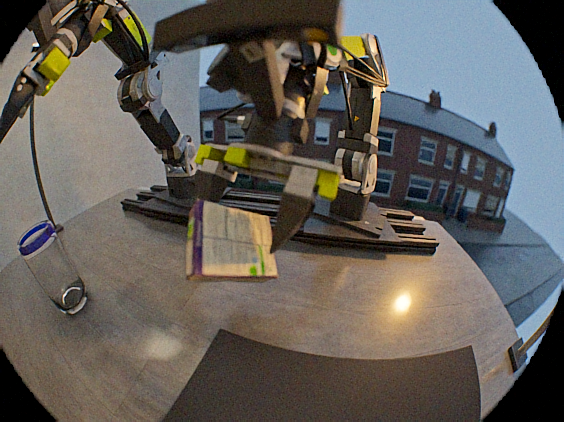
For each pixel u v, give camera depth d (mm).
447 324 141
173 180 425
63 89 359
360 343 159
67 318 118
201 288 241
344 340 166
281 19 51
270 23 54
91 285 194
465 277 209
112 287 206
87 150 646
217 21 58
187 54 1202
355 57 170
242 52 94
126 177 980
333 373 126
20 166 237
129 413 52
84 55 373
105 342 120
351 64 264
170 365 126
